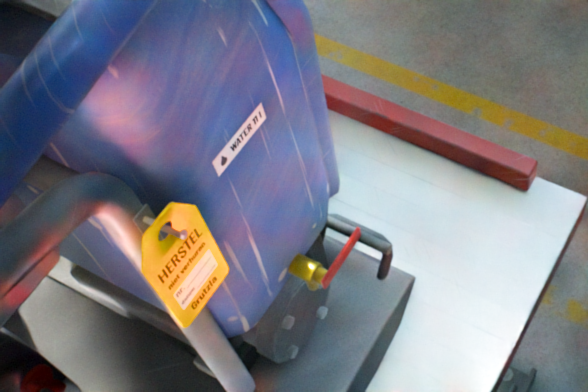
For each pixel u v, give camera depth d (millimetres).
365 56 2088
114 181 487
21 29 458
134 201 505
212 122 542
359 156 1111
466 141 1071
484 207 1059
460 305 982
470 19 2153
